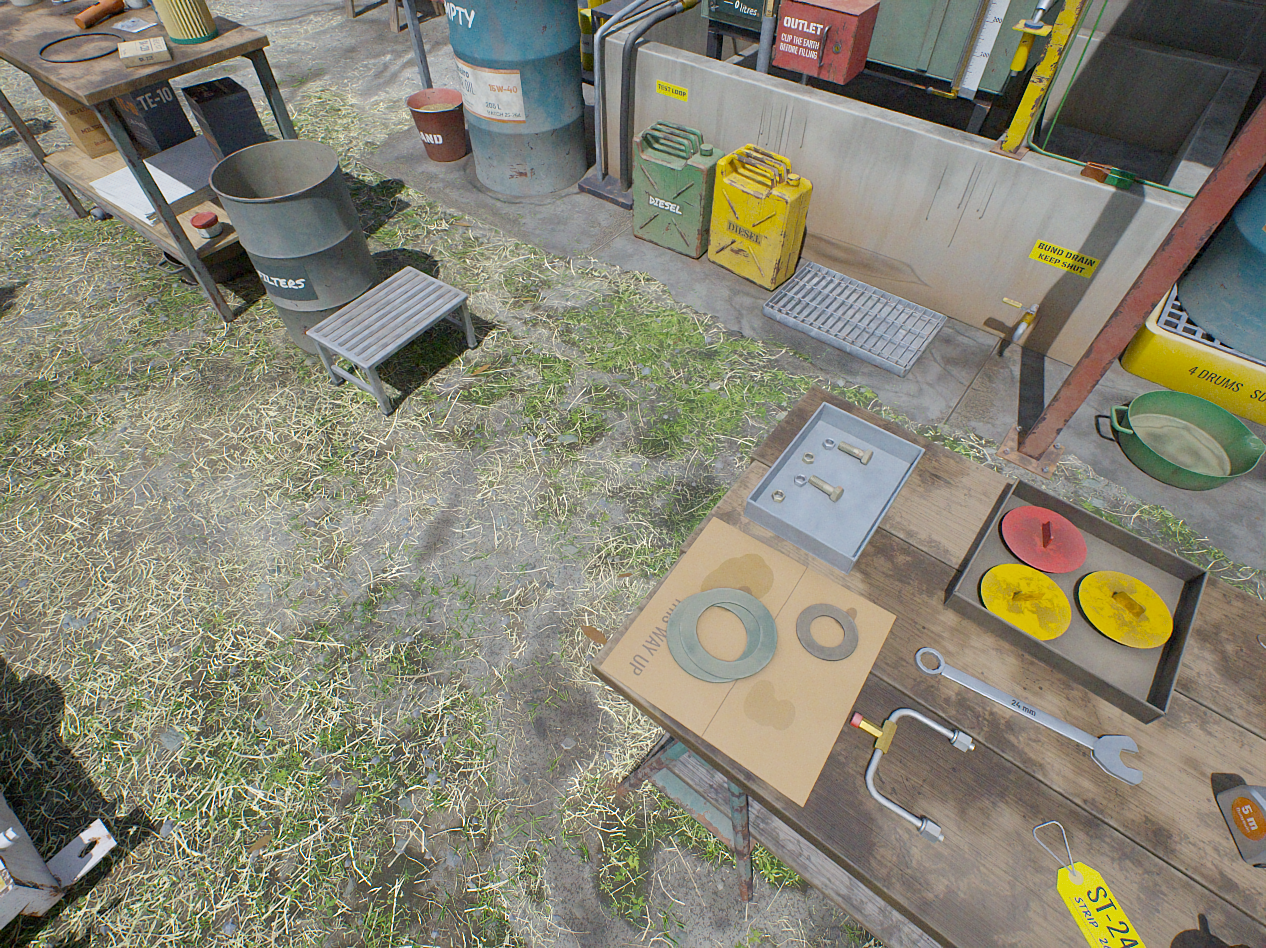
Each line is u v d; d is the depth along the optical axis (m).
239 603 1.828
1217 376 2.223
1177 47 2.718
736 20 2.684
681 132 2.561
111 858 1.445
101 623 1.790
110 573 1.886
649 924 1.372
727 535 1.014
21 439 2.193
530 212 3.073
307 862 1.441
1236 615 0.936
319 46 4.342
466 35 2.686
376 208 3.102
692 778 1.258
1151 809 0.780
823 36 2.316
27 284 2.733
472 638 1.765
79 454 2.162
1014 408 2.290
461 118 3.256
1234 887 0.732
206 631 1.776
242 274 2.762
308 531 1.976
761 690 0.864
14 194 3.177
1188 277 2.337
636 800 1.518
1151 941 0.701
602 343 2.507
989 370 2.409
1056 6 2.268
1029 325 2.302
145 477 2.103
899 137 2.292
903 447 1.090
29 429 2.230
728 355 2.466
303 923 1.372
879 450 1.123
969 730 0.837
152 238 2.487
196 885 1.411
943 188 2.308
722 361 2.445
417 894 1.404
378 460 2.148
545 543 1.951
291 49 4.309
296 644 1.754
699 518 2.007
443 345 2.499
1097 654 0.897
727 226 2.644
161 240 2.475
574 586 1.862
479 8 2.577
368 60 4.198
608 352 2.476
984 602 0.928
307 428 2.235
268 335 2.534
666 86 2.730
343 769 1.559
